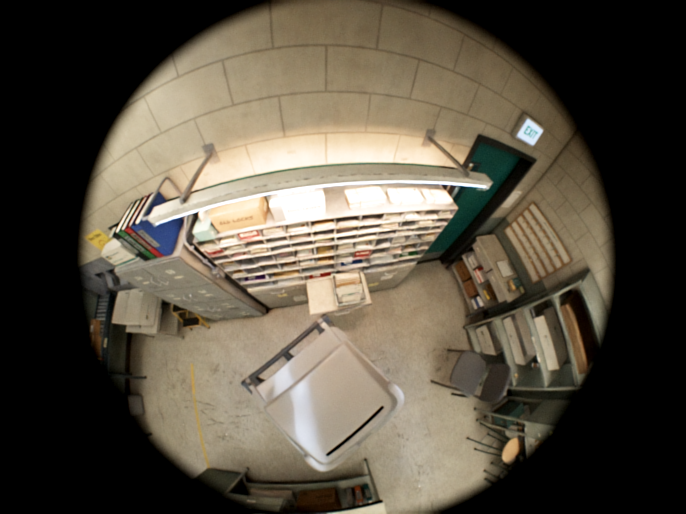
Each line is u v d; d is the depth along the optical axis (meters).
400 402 0.872
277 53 0.350
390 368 1.920
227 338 1.930
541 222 1.244
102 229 0.560
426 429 1.484
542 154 0.854
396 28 0.306
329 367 0.990
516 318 1.572
